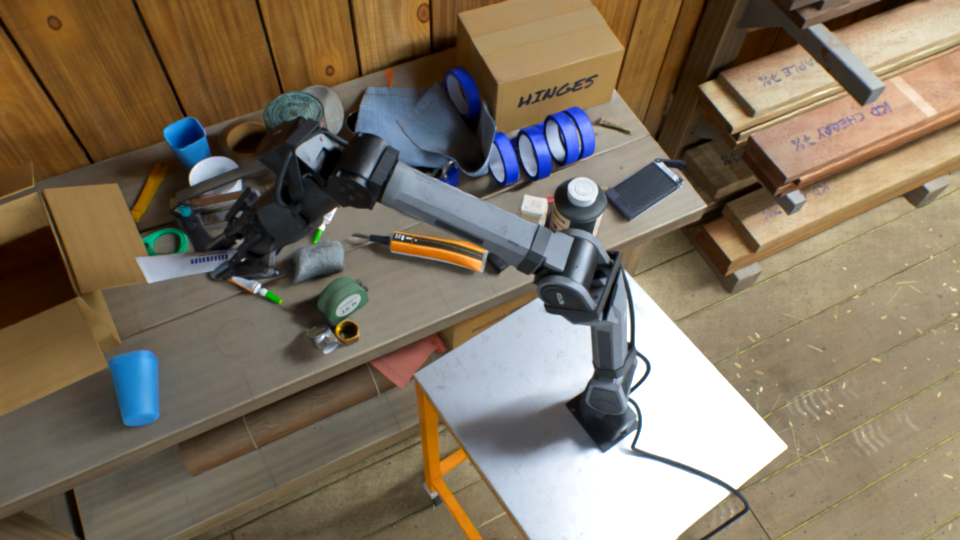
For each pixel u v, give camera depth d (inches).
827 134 73.11
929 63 78.80
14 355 40.00
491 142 50.17
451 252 49.80
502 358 49.64
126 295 48.78
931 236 94.45
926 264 92.20
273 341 47.48
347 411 70.42
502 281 50.36
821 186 86.58
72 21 45.98
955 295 90.05
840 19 89.34
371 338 47.84
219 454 65.08
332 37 56.26
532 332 50.71
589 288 34.72
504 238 33.69
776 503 76.48
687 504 45.15
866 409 82.10
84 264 42.77
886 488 77.67
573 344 50.36
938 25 80.34
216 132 56.10
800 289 89.72
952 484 78.14
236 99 56.75
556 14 56.03
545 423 47.44
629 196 53.53
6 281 48.81
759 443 47.27
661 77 81.44
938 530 75.66
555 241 34.37
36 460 43.09
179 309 48.40
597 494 45.26
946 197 97.76
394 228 52.24
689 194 54.72
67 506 65.89
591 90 56.96
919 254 92.97
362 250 51.22
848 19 90.24
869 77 61.07
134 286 49.14
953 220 95.87
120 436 43.99
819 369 84.36
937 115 75.37
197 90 54.42
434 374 48.87
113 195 46.89
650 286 89.15
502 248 33.94
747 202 85.01
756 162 73.74
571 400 48.09
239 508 67.57
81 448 43.55
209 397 45.42
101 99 51.32
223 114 57.33
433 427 56.45
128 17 47.46
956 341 86.85
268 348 47.22
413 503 75.14
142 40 49.19
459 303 49.38
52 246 48.99
